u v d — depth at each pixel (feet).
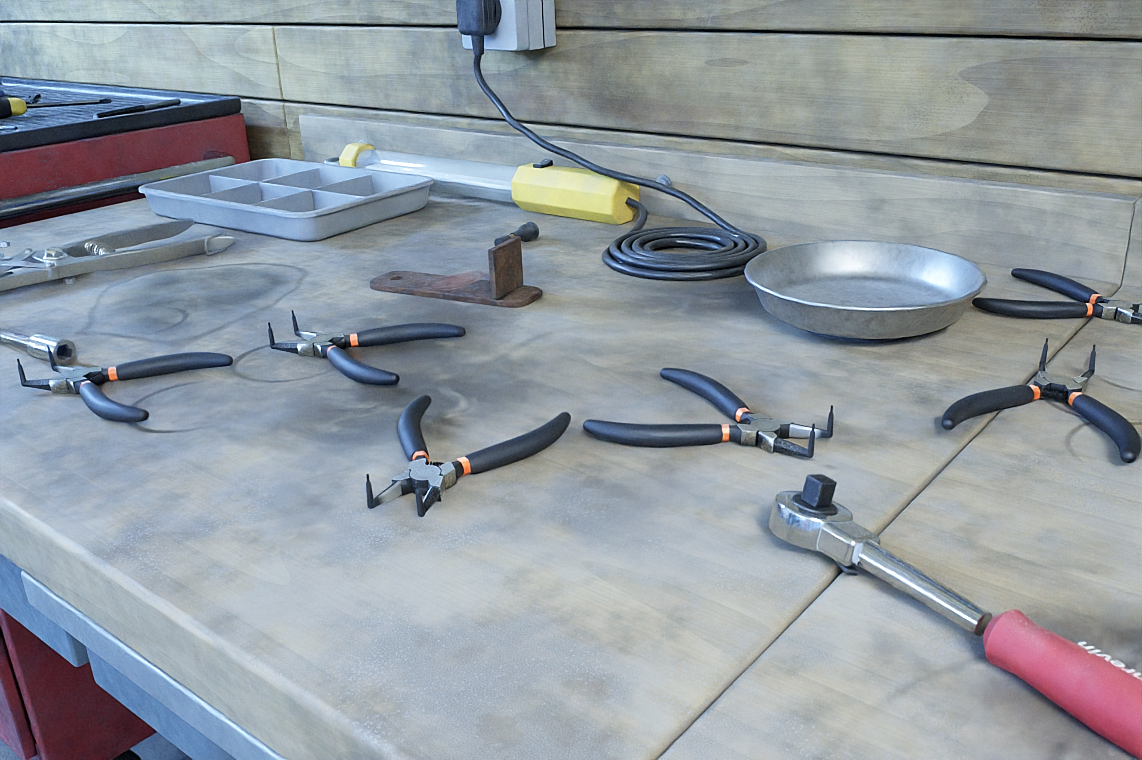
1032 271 2.424
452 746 1.088
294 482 1.654
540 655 1.224
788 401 1.875
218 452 1.767
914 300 2.259
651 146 3.223
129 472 1.708
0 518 1.655
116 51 5.081
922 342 2.122
